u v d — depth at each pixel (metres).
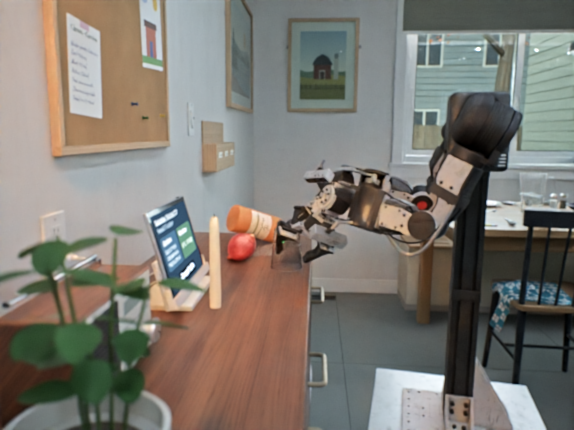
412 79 3.515
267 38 3.398
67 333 0.296
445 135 1.134
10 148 0.727
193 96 1.792
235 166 2.750
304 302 0.991
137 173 1.245
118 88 1.084
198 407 0.611
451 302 1.125
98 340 0.296
